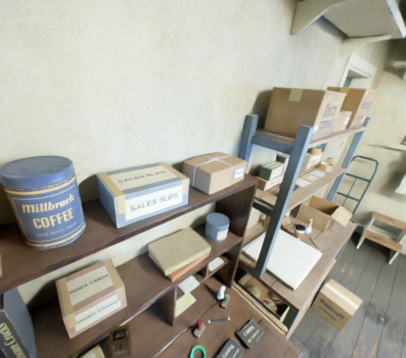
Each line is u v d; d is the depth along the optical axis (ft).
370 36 4.069
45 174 1.196
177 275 2.433
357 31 3.888
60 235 1.382
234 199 3.165
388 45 6.903
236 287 4.019
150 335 3.008
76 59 1.482
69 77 1.496
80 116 1.641
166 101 2.107
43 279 1.976
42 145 1.549
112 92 1.730
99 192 1.903
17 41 1.256
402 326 5.943
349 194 9.804
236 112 2.931
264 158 4.083
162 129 2.209
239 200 3.091
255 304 3.730
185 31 1.947
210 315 3.344
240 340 3.051
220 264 3.474
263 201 3.410
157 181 1.814
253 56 2.709
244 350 2.888
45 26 1.311
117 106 1.802
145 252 2.790
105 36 1.543
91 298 1.831
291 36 3.092
